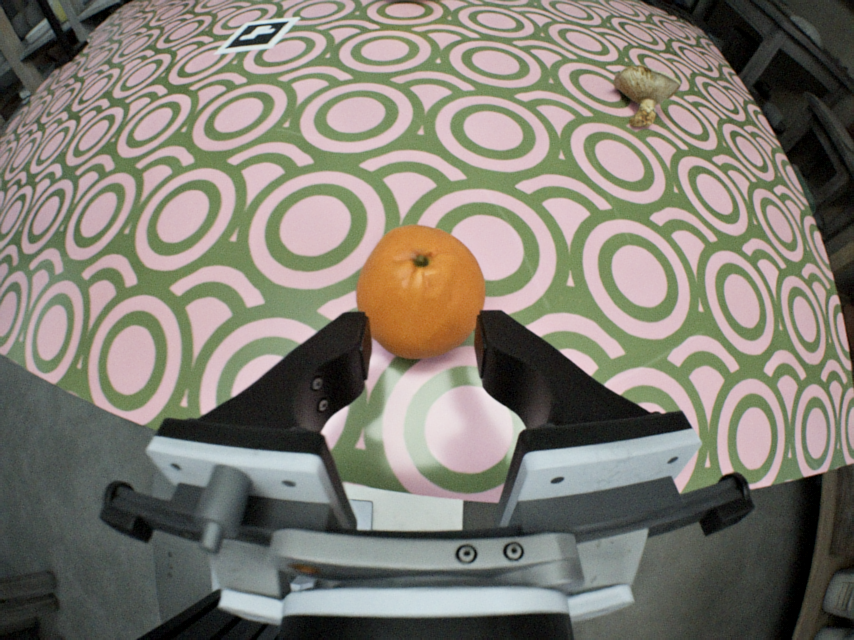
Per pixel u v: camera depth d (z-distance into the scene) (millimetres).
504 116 241
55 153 226
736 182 247
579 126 245
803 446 166
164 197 204
